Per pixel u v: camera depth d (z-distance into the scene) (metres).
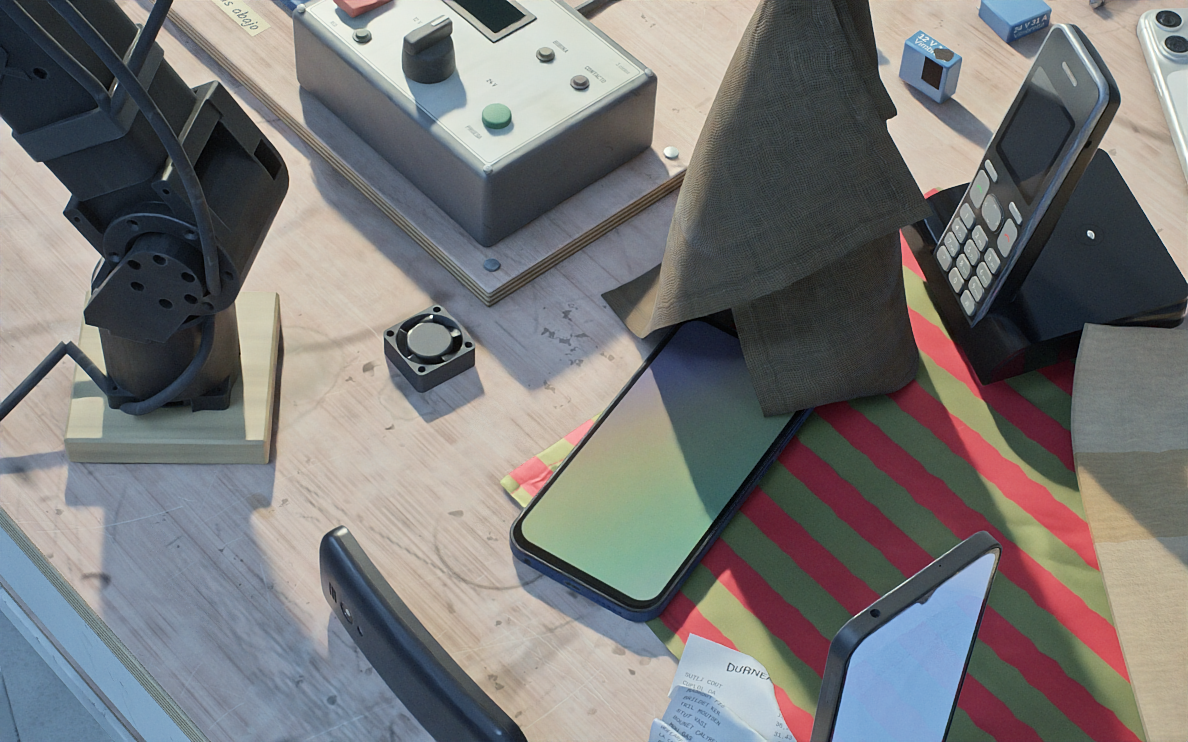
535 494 1.072
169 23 1.268
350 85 1.179
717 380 1.115
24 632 1.704
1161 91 1.257
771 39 0.957
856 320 1.070
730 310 1.159
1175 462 1.104
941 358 1.144
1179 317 1.121
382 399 1.116
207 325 1.044
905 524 1.082
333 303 1.151
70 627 1.095
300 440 1.099
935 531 1.081
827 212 0.997
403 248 1.175
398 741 1.003
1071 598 1.061
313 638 1.032
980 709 1.021
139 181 0.972
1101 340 1.103
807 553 1.069
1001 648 1.043
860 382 1.093
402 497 1.081
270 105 1.226
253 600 1.043
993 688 1.028
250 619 1.037
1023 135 1.075
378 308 1.150
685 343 1.128
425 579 1.054
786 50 0.955
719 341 1.129
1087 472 1.096
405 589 1.050
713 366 1.120
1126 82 1.270
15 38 0.927
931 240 1.150
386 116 1.166
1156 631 1.047
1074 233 1.137
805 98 0.963
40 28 0.910
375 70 1.164
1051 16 1.300
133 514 1.069
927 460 1.105
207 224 0.962
